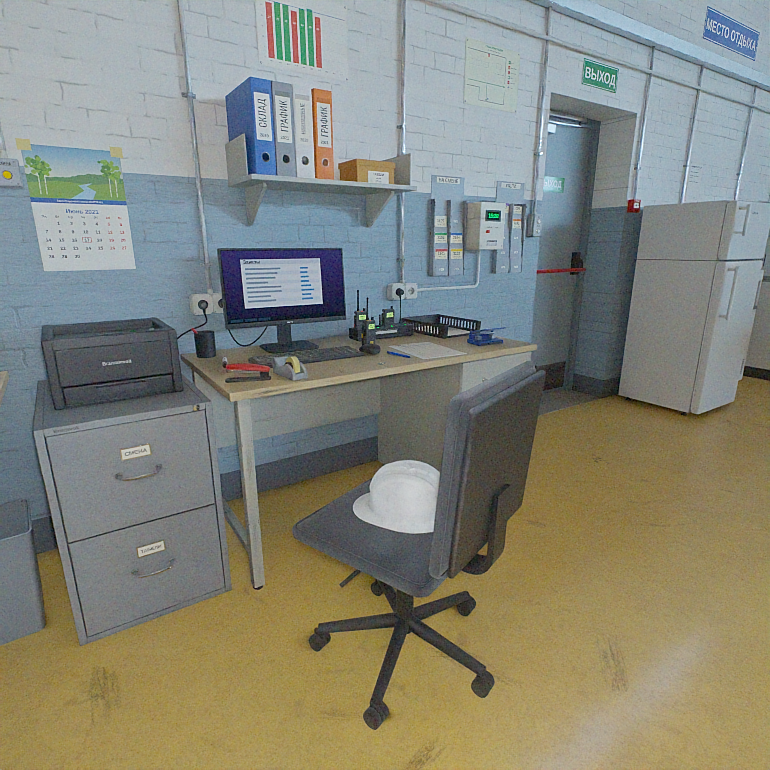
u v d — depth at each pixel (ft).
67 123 5.609
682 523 7.090
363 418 8.846
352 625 4.812
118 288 6.268
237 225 6.885
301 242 7.451
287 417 7.671
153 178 6.198
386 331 7.753
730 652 4.843
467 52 8.254
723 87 12.656
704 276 10.658
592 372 13.012
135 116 5.945
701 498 7.786
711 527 6.986
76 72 5.548
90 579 4.858
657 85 11.190
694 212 10.626
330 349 6.697
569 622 5.239
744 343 11.684
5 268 5.606
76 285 6.015
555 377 13.293
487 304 9.869
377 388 8.489
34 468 6.221
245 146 5.932
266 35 6.516
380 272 8.333
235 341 7.003
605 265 12.234
